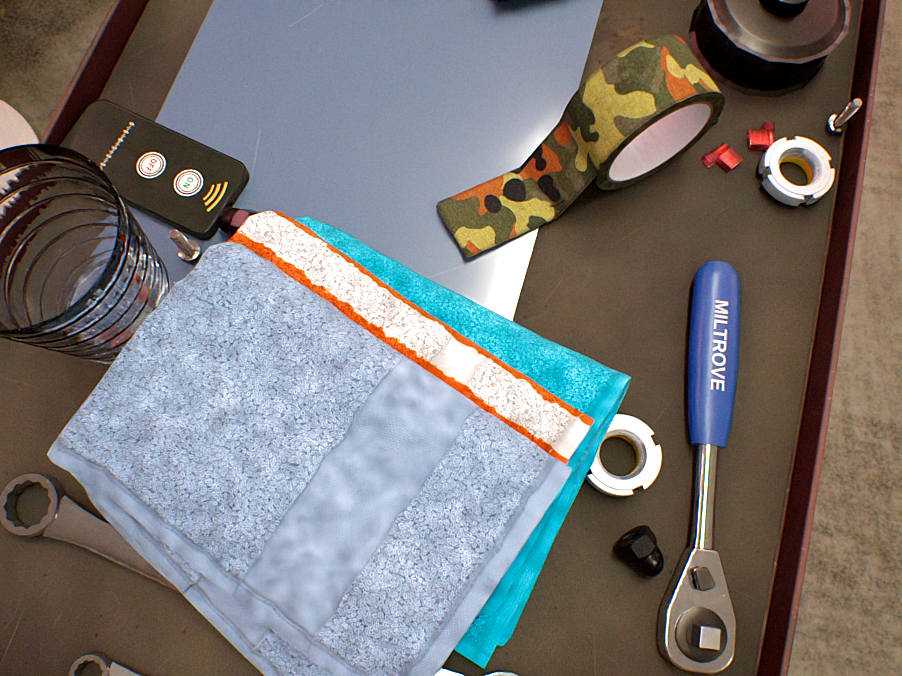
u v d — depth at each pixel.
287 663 0.297
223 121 0.384
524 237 0.367
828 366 0.334
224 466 0.289
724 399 0.334
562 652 0.316
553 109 0.387
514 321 0.358
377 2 0.406
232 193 0.364
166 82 0.395
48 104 1.332
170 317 0.298
